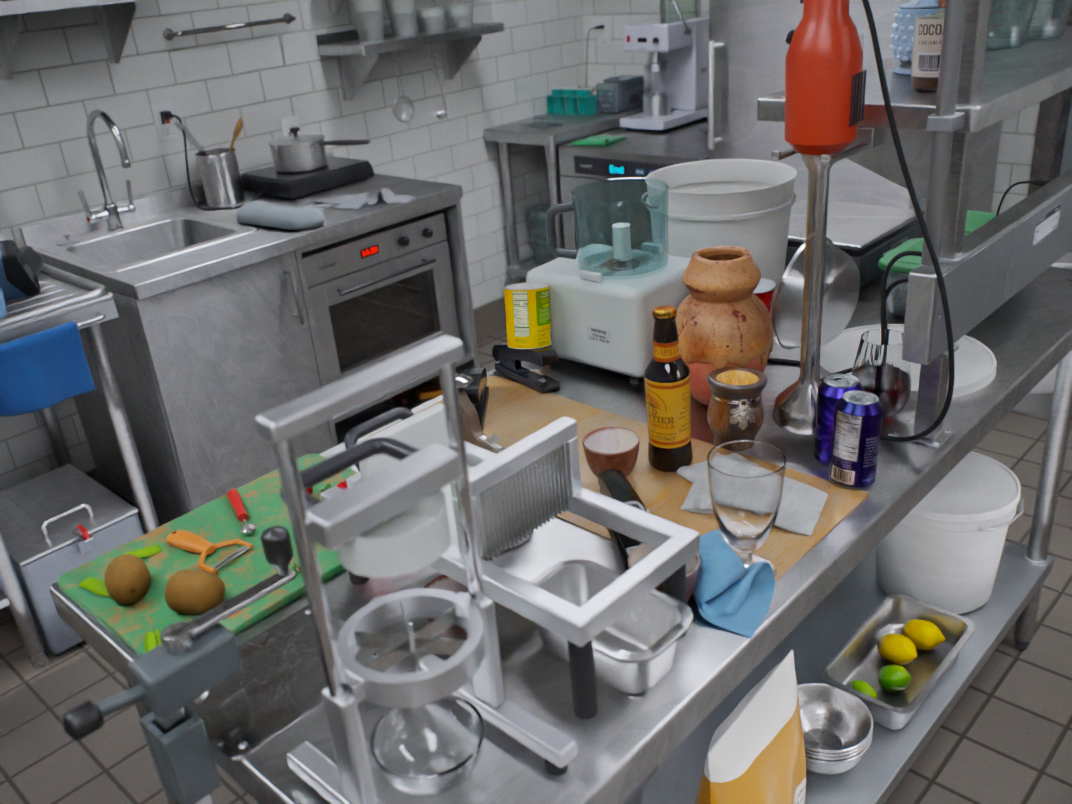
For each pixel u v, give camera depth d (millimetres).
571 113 4167
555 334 1676
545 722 891
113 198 2995
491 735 921
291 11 3278
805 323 1322
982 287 1332
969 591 1967
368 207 2925
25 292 2356
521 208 4319
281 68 3302
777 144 3112
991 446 3098
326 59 3422
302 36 3331
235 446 2736
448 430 793
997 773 1935
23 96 2742
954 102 1128
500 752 901
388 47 3289
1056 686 2134
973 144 1190
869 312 1813
